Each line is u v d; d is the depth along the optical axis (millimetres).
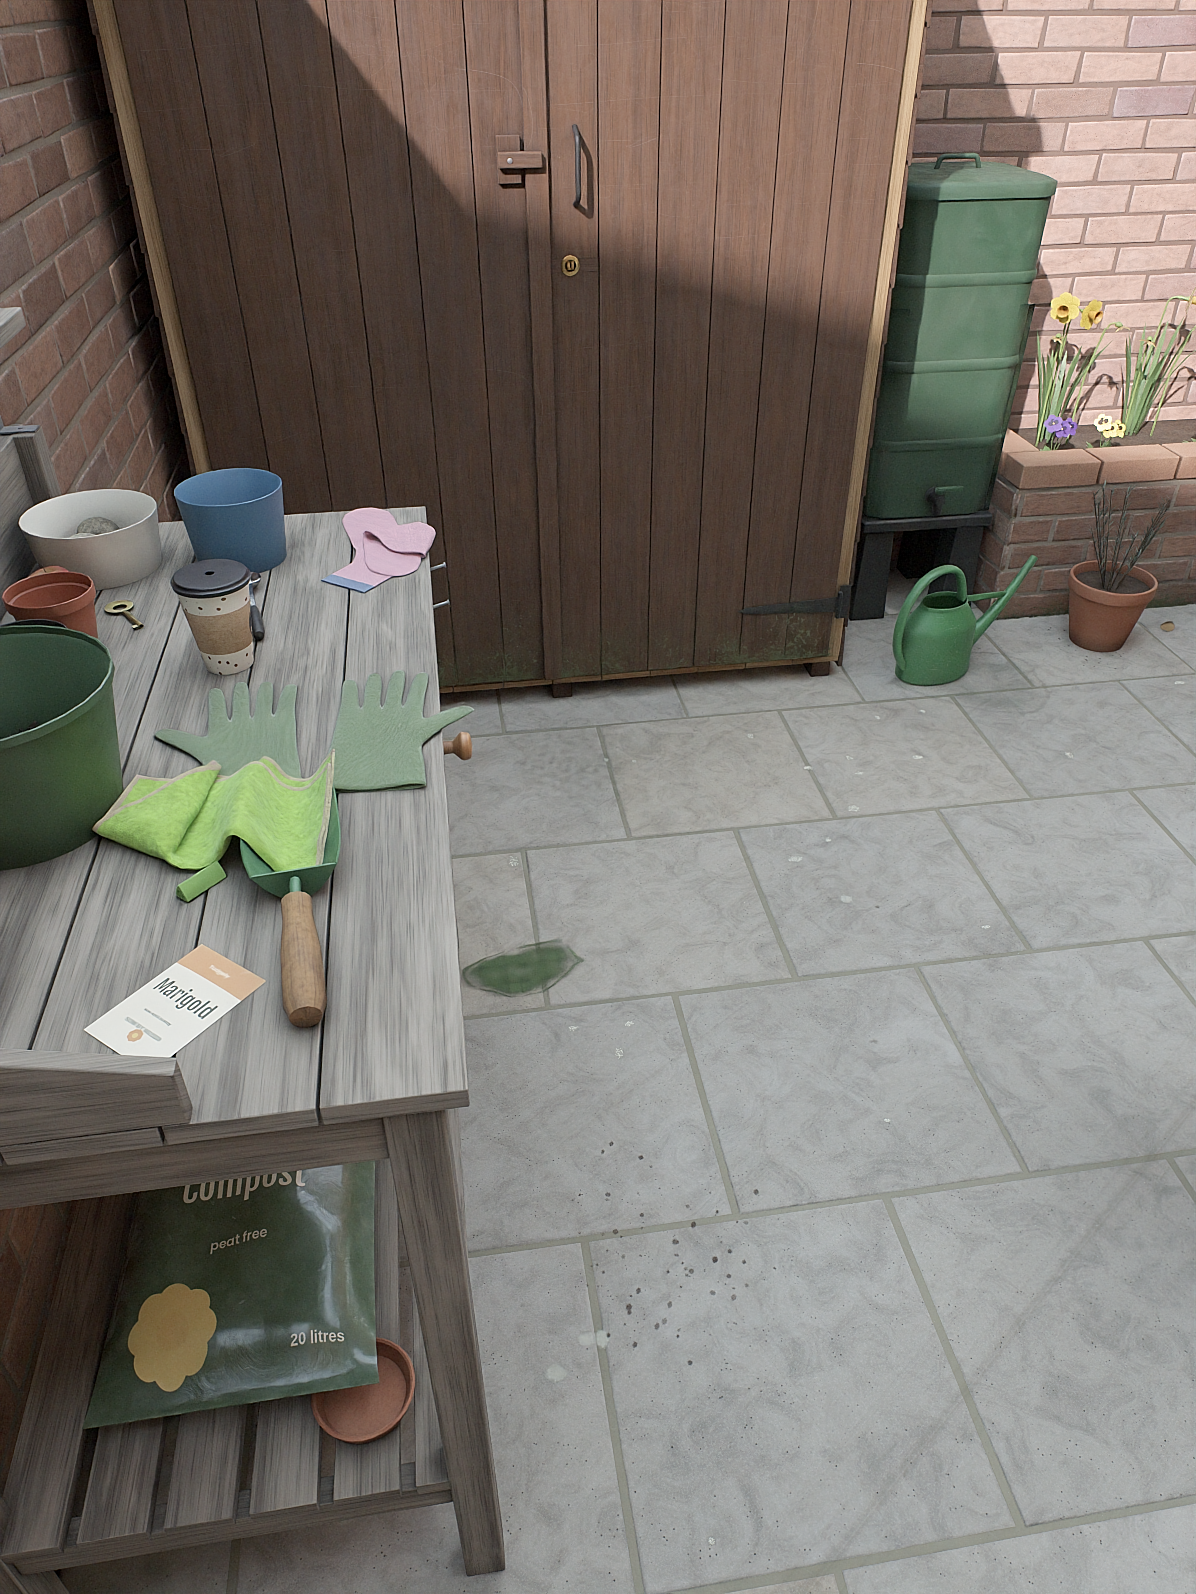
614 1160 1741
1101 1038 1939
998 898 2238
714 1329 1522
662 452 2512
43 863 992
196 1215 1283
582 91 2088
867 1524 1329
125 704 1211
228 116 2026
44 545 1400
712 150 2179
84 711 946
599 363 2384
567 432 2452
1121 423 3371
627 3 2020
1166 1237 1632
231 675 1262
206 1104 778
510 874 2303
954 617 2829
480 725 2767
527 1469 1379
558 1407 1439
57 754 943
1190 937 2143
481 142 2110
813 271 2338
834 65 2127
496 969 2071
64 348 1820
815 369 2457
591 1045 1930
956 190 2564
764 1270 1592
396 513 1647
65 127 1950
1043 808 2480
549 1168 1729
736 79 2115
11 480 1456
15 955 898
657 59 2077
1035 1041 1933
